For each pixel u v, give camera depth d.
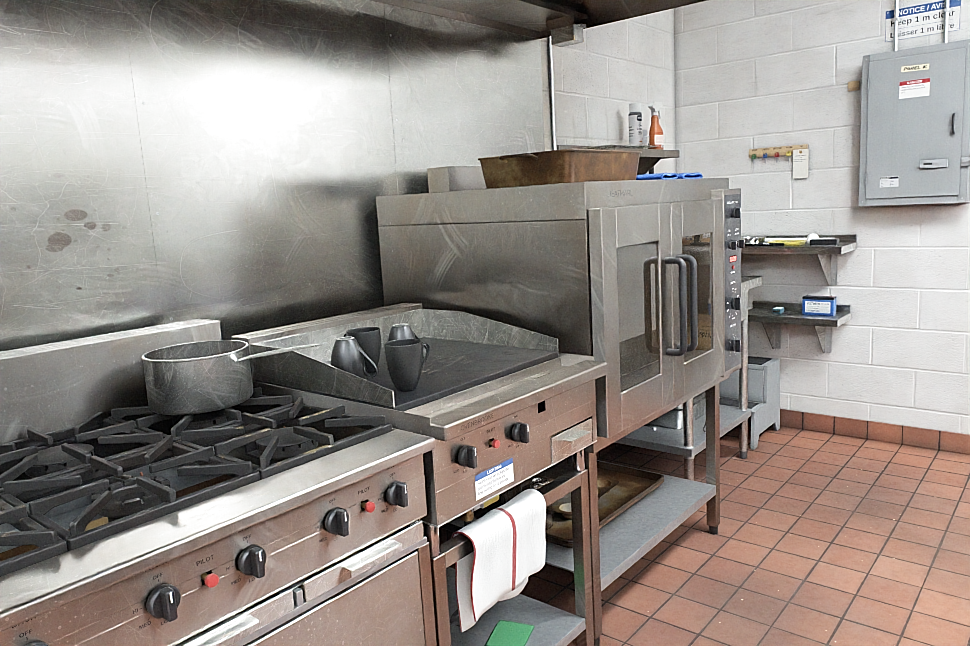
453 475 1.482
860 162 3.465
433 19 2.616
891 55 3.314
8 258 1.638
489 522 1.625
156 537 1.009
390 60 2.469
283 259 2.193
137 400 1.673
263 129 2.114
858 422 3.753
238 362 1.572
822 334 3.750
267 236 2.146
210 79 1.980
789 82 3.714
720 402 3.842
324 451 1.317
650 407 2.139
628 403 2.034
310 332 1.934
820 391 3.860
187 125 1.938
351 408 1.574
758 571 2.517
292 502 1.133
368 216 2.438
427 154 2.634
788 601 2.325
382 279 2.436
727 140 3.964
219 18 1.990
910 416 3.601
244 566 1.101
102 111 1.772
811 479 3.274
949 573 2.436
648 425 3.348
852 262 3.659
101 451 1.611
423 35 2.583
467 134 2.793
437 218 2.229
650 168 3.519
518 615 2.015
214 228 2.015
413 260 2.326
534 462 1.700
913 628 2.150
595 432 1.905
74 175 1.732
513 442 1.632
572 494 1.942
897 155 3.356
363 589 1.310
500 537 1.626
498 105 2.925
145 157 1.857
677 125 4.133
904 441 3.627
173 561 1.031
